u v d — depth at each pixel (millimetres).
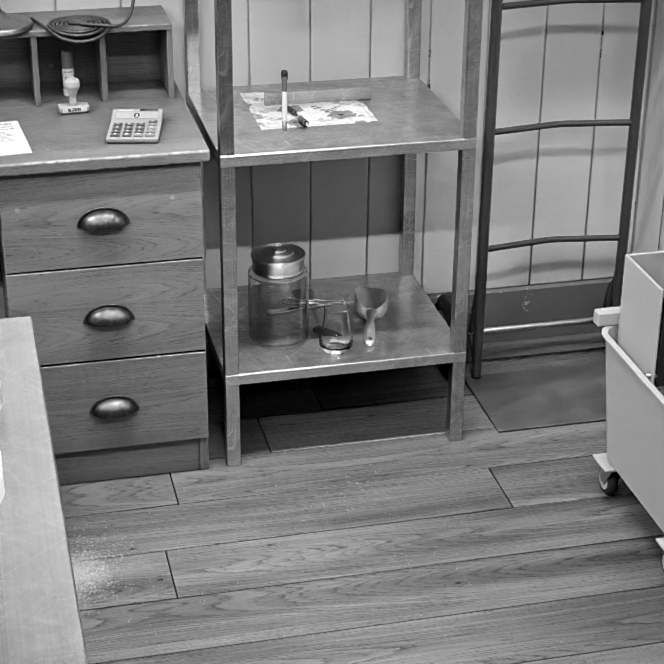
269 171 3747
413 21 3629
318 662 2909
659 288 3087
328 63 3666
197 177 3195
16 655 1503
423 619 3029
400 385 3875
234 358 3413
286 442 3624
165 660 2911
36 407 1936
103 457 3447
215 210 3758
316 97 3516
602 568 3184
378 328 3641
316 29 3625
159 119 3276
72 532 3287
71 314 3260
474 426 3696
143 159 3132
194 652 2933
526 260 4009
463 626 3010
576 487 3459
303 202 3801
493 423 3698
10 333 2118
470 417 3734
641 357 3202
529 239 3786
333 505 3387
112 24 3364
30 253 3183
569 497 3422
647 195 3942
